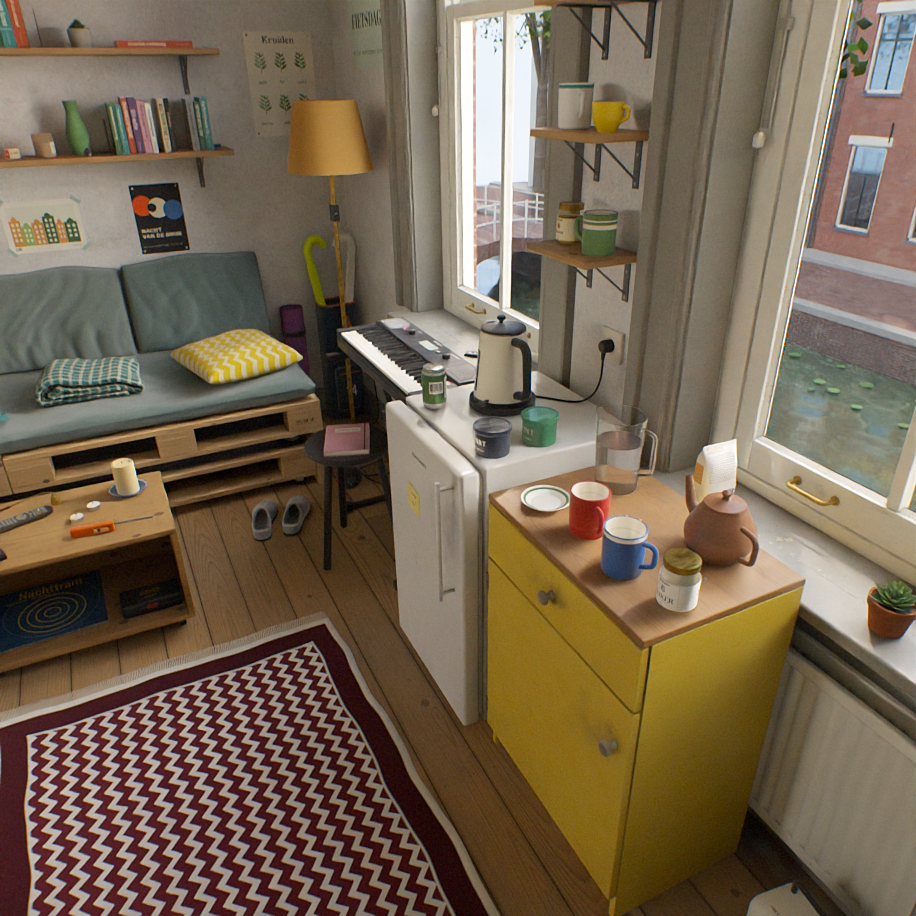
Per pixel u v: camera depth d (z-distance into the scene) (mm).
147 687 2218
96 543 2196
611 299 1912
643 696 1298
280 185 3506
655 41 1580
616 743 1381
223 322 3458
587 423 1888
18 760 1985
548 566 1473
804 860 1564
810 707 1461
